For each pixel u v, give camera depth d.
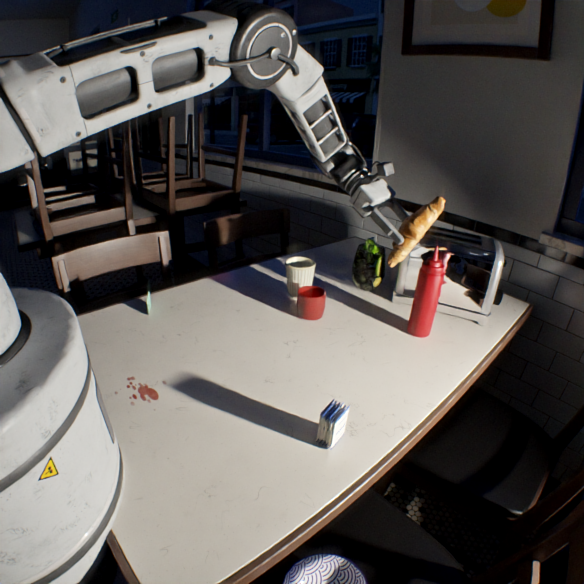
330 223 1.608
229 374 0.658
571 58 0.722
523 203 0.964
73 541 0.303
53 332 0.344
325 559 0.557
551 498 0.566
